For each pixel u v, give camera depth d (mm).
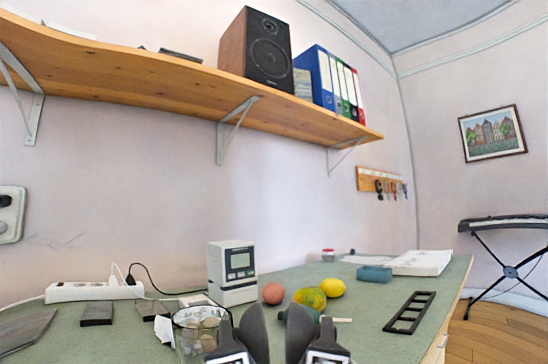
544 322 1141
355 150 1510
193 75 566
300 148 1172
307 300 481
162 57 483
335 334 105
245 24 685
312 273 868
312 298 482
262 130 1015
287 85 743
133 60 460
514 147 1378
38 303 392
